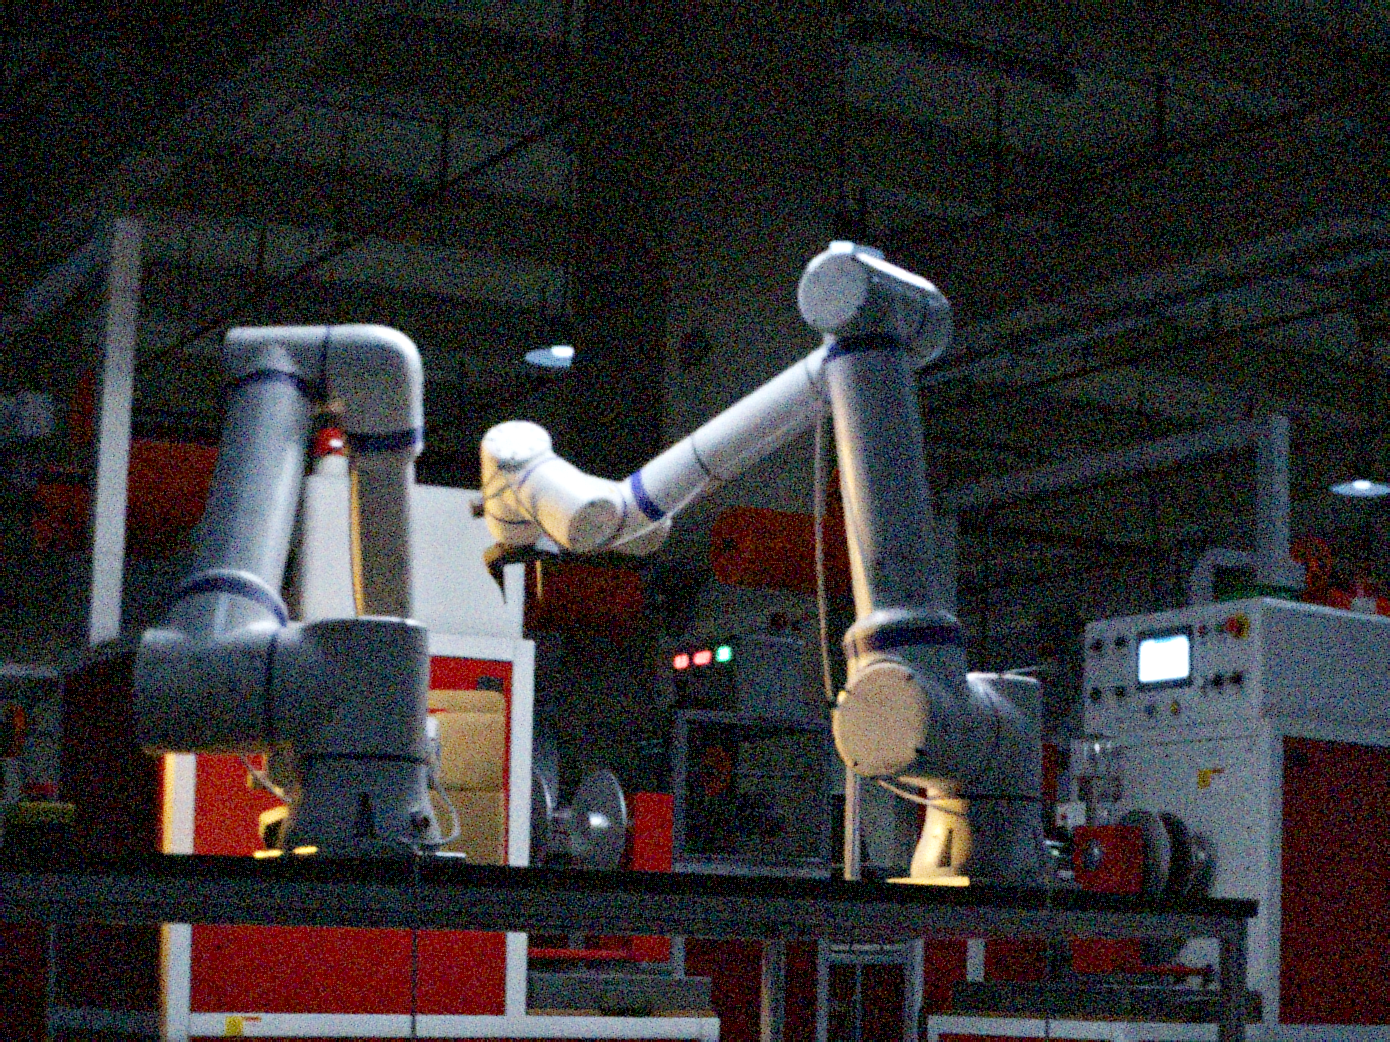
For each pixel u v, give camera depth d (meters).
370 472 3.614
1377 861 6.096
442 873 3.182
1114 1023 5.724
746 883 3.411
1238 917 3.895
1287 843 5.941
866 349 3.563
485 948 4.834
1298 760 5.940
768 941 4.932
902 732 3.500
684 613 8.859
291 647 3.173
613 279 9.698
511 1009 4.863
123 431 5.065
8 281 17.367
